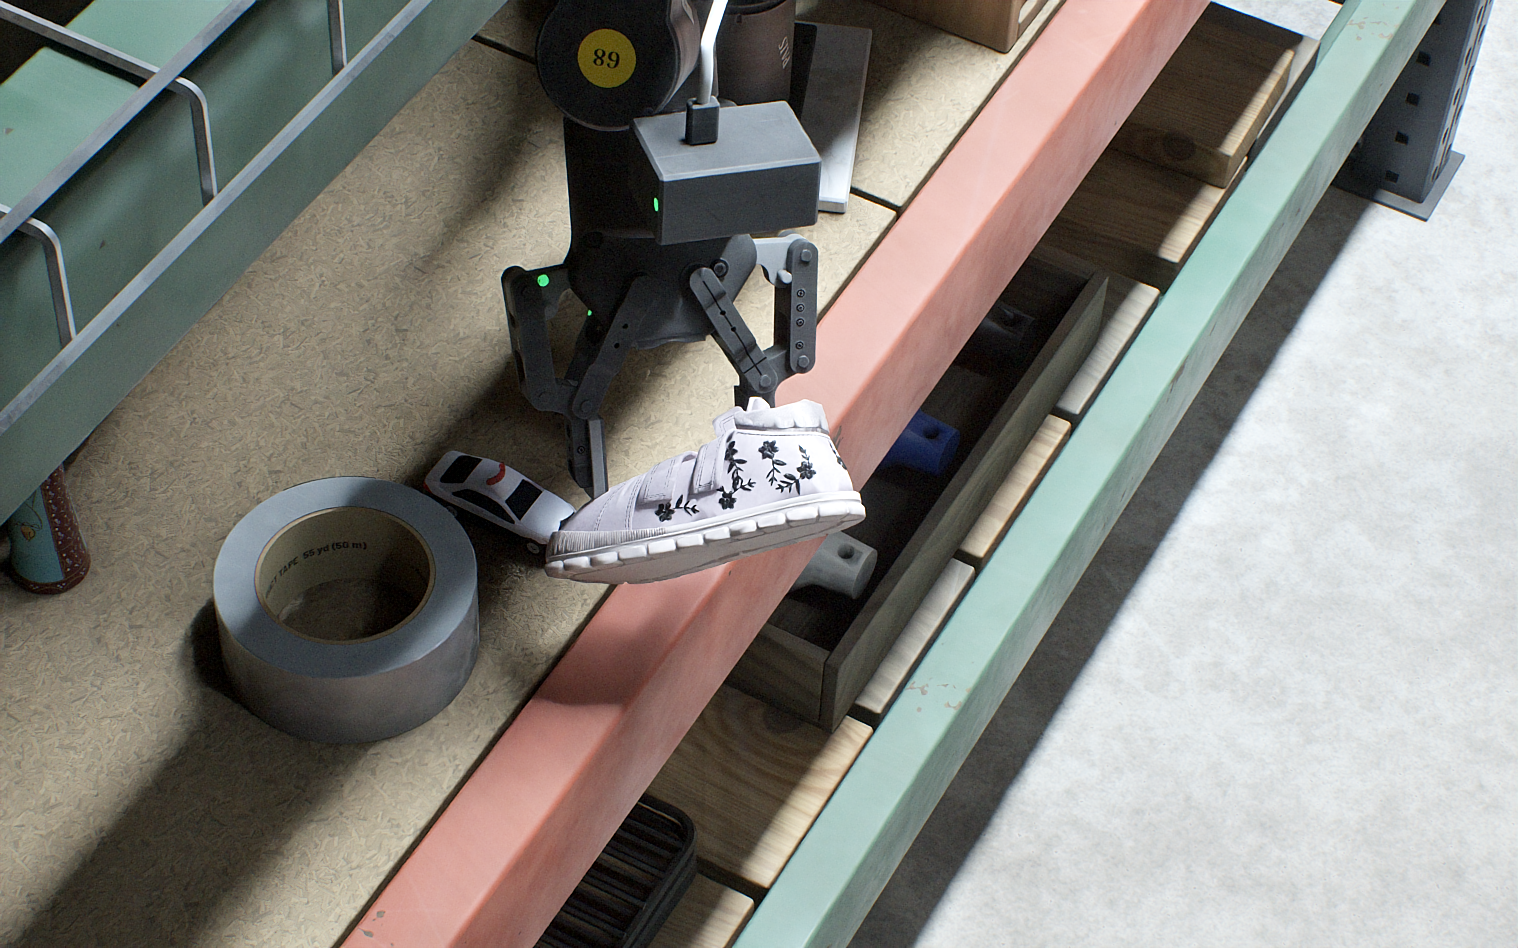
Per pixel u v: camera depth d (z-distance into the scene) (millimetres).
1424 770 2591
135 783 1355
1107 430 2211
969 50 1706
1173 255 2339
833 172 1621
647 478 1333
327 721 1361
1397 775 2587
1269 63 2433
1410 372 2901
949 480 2168
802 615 2081
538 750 1374
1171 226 2360
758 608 1518
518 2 1718
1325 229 3027
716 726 2024
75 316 824
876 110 1670
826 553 2024
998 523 2152
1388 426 2854
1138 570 2725
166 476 1475
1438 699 2643
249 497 1468
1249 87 2413
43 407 828
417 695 1365
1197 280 2317
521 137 1644
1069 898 2491
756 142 1203
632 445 1500
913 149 1650
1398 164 3030
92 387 847
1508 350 2926
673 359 1540
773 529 1307
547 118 1655
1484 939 2481
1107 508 2220
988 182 1633
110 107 816
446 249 1585
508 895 1346
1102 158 2408
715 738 2018
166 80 813
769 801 1986
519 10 1714
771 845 1963
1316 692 2642
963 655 2069
